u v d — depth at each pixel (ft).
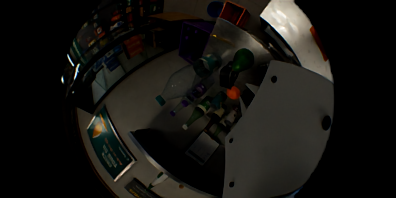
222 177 1.565
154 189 1.017
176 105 2.153
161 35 2.118
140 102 1.912
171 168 1.079
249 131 0.202
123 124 1.534
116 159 1.024
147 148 1.074
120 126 1.479
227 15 1.708
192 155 1.655
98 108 1.329
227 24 0.675
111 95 1.669
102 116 1.306
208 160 1.744
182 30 1.783
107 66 1.276
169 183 1.236
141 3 1.645
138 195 0.679
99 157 0.719
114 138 1.259
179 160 1.598
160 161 1.033
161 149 1.607
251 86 0.349
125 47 1.404
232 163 0.202
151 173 1.245
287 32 0.264
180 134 1.880
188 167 1.563
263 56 0.667
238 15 1.598
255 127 0.182
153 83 2.230
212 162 1.737
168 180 1.275
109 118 1.390
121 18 1.658
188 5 2.341
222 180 1.517
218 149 1.924
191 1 2.074
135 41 1.546
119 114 1.586
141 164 1.274
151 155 0.976
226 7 1.303
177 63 2.761
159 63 2.581
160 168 0.884
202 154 1.715
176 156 1.626
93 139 0.850
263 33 1.680
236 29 0.661
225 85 0.937
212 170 1.632
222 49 0.994
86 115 0.962
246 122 0.237
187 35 2.104
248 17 1.508
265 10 0.269
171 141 1.754
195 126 2.053
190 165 1.598
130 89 1.953
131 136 0.957
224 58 1.080
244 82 1.113
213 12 2.033
